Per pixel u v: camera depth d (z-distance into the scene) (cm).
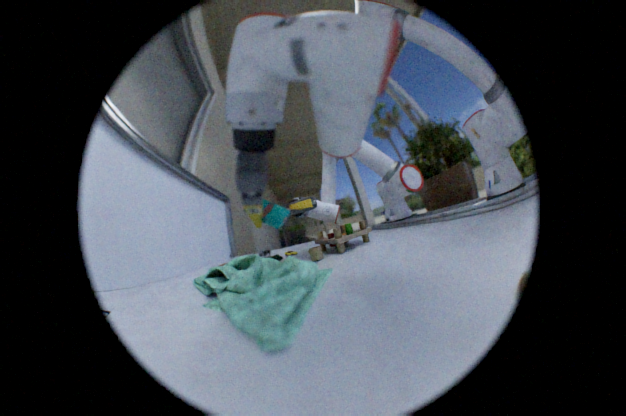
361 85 6.9
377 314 8.3
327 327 8.6
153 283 18.1
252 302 11.9
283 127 240.9
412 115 111.0
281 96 11.1
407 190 38.7
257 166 13.1
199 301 14.5
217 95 89.5
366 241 41.9
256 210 15.4
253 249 159.2
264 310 11.1
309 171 485.6
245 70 7.0
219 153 105.0
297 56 5.6
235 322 8.8
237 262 25.5
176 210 42.5
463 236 12.4
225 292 15.5
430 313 5.1
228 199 100.1
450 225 20.8
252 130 12.3
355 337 6.5
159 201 31.9
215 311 12.1
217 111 95.6
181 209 46.3
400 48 64.9
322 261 33.7
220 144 107.4
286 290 14.5
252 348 6.2
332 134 14.3
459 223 18.3
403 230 39.6
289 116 216.4
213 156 92.8
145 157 22.6
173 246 36.1
